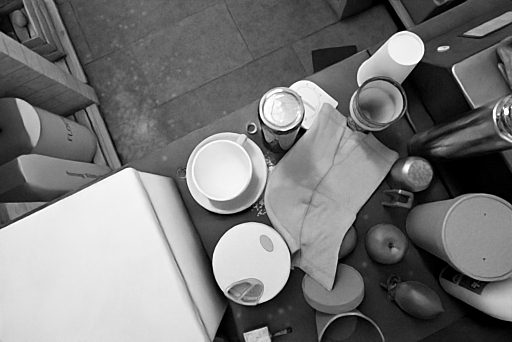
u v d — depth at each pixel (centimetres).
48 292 33.4
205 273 43.2
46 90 119.8
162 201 40.2
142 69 150.2
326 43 149.4
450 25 53.6
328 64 147.5
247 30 151.5
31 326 32.9
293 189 48.0
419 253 48.3
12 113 103.5
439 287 47.5
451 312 46.9
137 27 153.5
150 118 146.5
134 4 155.4
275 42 150.2
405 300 42.7
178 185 50.9
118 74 150.2
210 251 49.3
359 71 52.4
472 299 39.4
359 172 49.9
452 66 41.4
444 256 36.4
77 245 34.0
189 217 48.8
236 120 52.2
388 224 44.8
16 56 99.5
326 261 42.4
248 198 48.8
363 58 53.2
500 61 41.0
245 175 47.9
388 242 43.0
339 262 48.5
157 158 51.7
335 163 50.0
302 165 50.2
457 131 36.7
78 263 33.7
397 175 45.4
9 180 84.7
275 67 148.3
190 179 49.1
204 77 148.6
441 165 50.2
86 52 152.4
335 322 46.4
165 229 36.7
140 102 147.8
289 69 148.0
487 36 44.7
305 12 152.0
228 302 48.1
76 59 145.5
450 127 38.3
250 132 51.0
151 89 148.6
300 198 47.8
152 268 33.4
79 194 34.9
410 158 44.7
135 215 34.3
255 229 41.9
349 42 149.1
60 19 148.9
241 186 47.0
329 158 50.0
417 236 44.3
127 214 34.3
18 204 72.3
